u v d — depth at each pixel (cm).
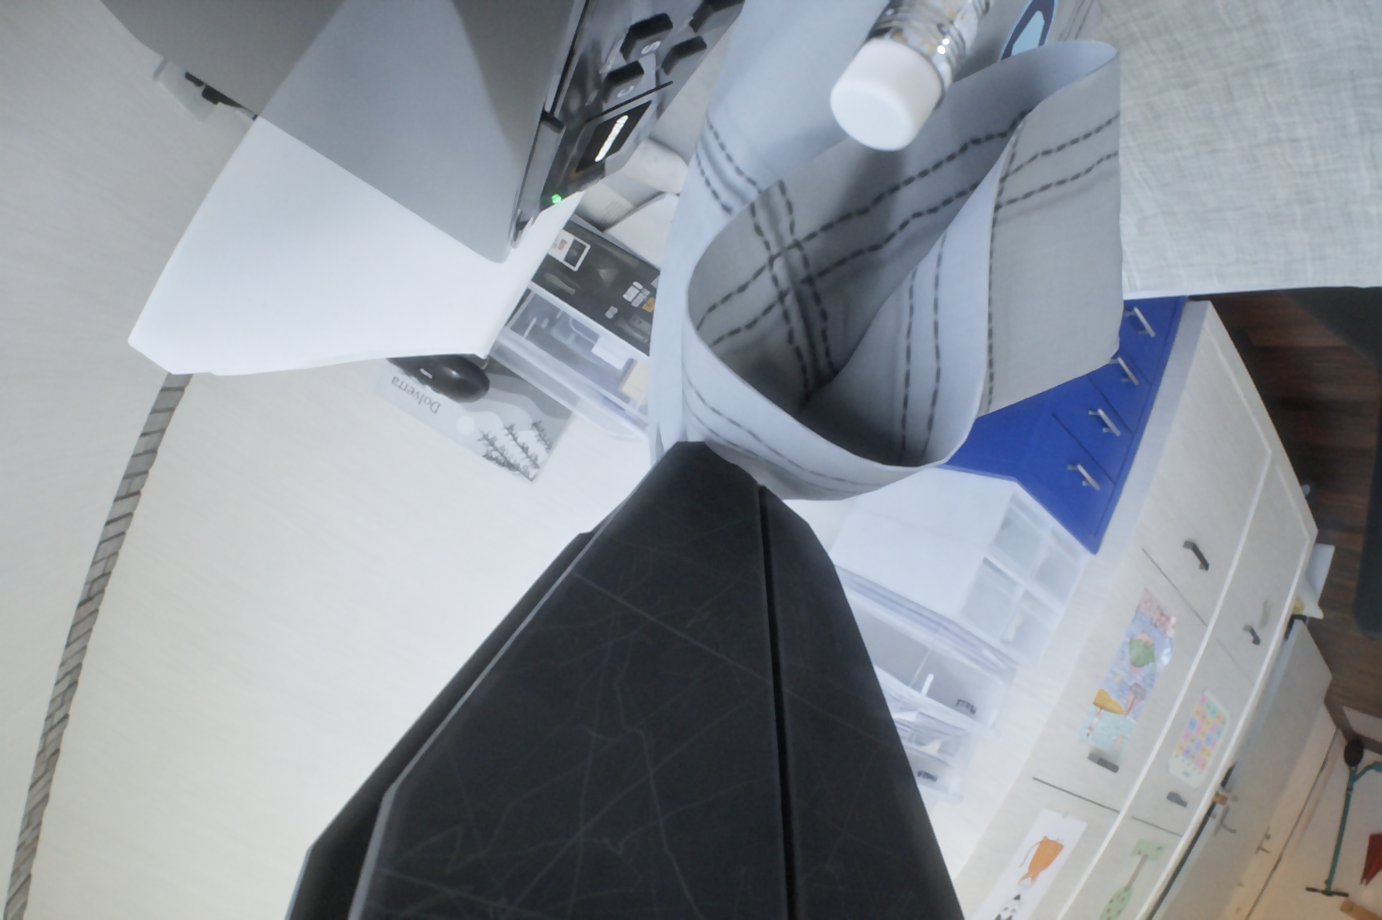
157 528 85.5
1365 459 116.4
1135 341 98.7
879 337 8.4
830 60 7.8
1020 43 9.4
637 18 14.9
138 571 84.7
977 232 6.6
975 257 6.6
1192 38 15.1
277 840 96.9
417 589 103.3
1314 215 17.2
